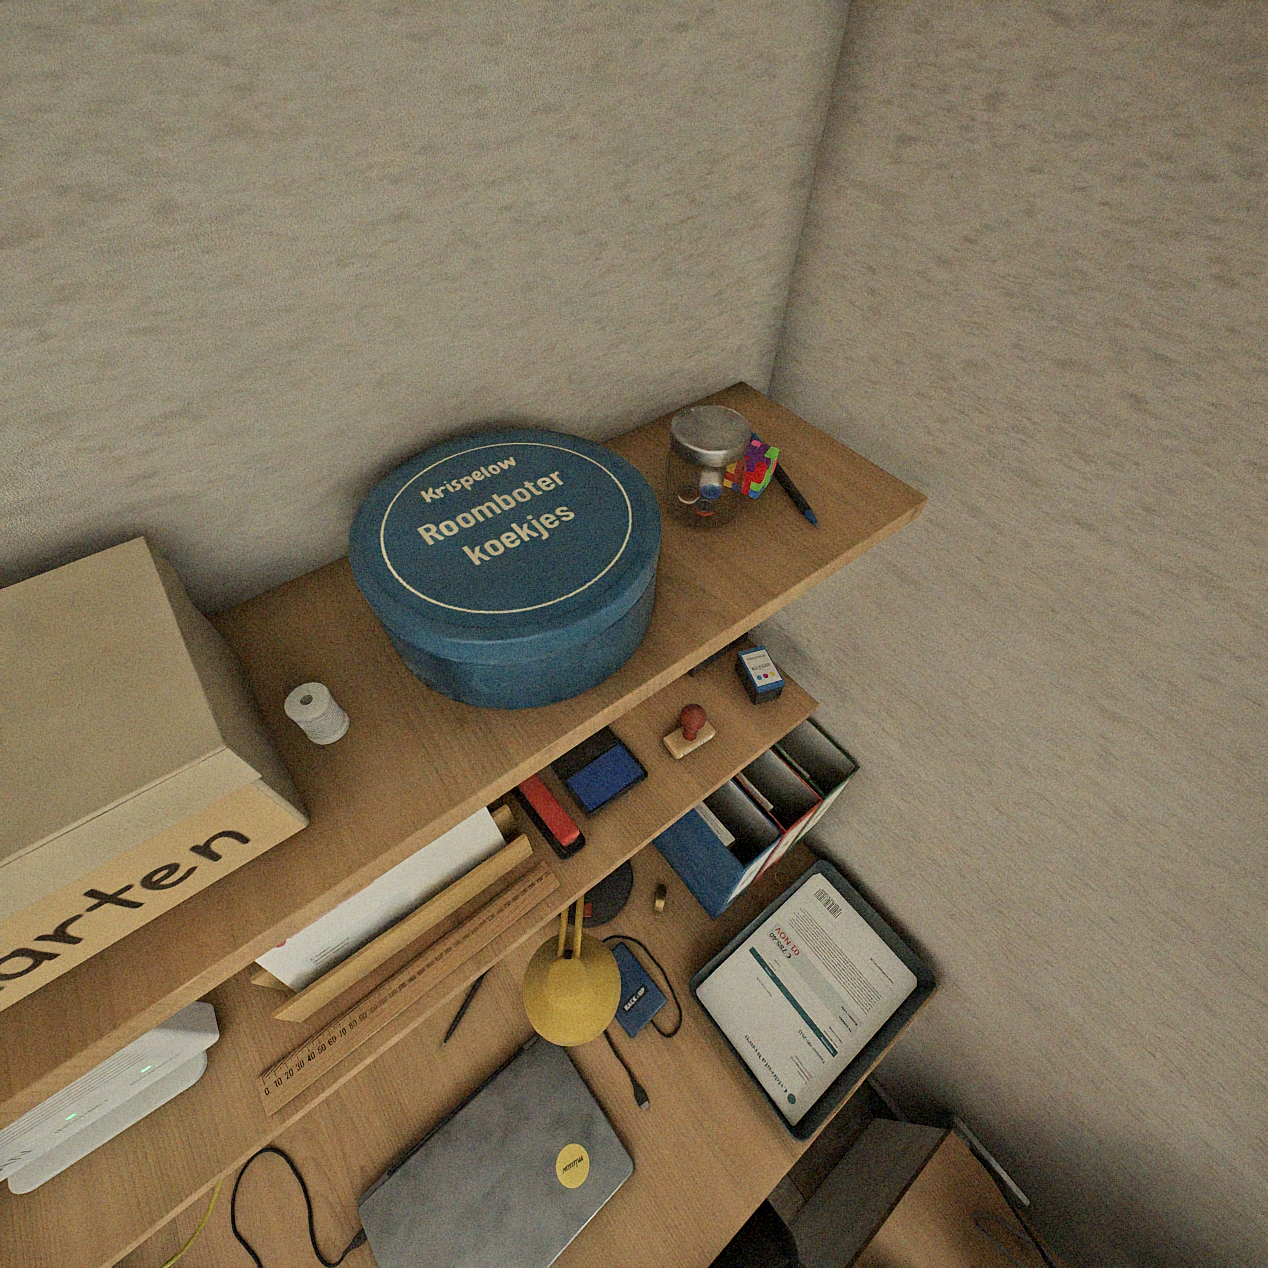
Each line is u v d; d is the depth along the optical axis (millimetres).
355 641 402
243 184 282
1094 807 573
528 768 358
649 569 350
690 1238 778
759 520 482
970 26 370
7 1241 469
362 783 341
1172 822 516
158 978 281
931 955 952
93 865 244
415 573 337
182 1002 287
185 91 252
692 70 377
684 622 416
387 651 397
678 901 1030
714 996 937
